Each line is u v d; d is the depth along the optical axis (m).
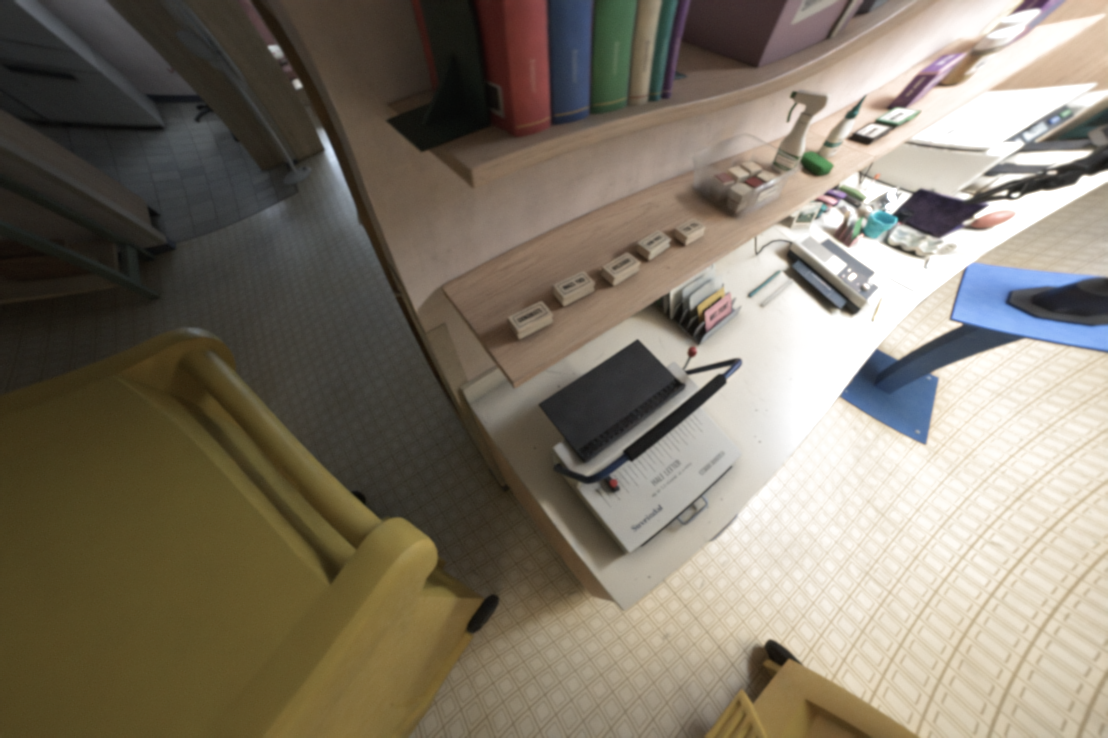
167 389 0.740
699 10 0.495
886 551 1.552
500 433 1.020
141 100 4.167
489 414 1.049
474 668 1.381
